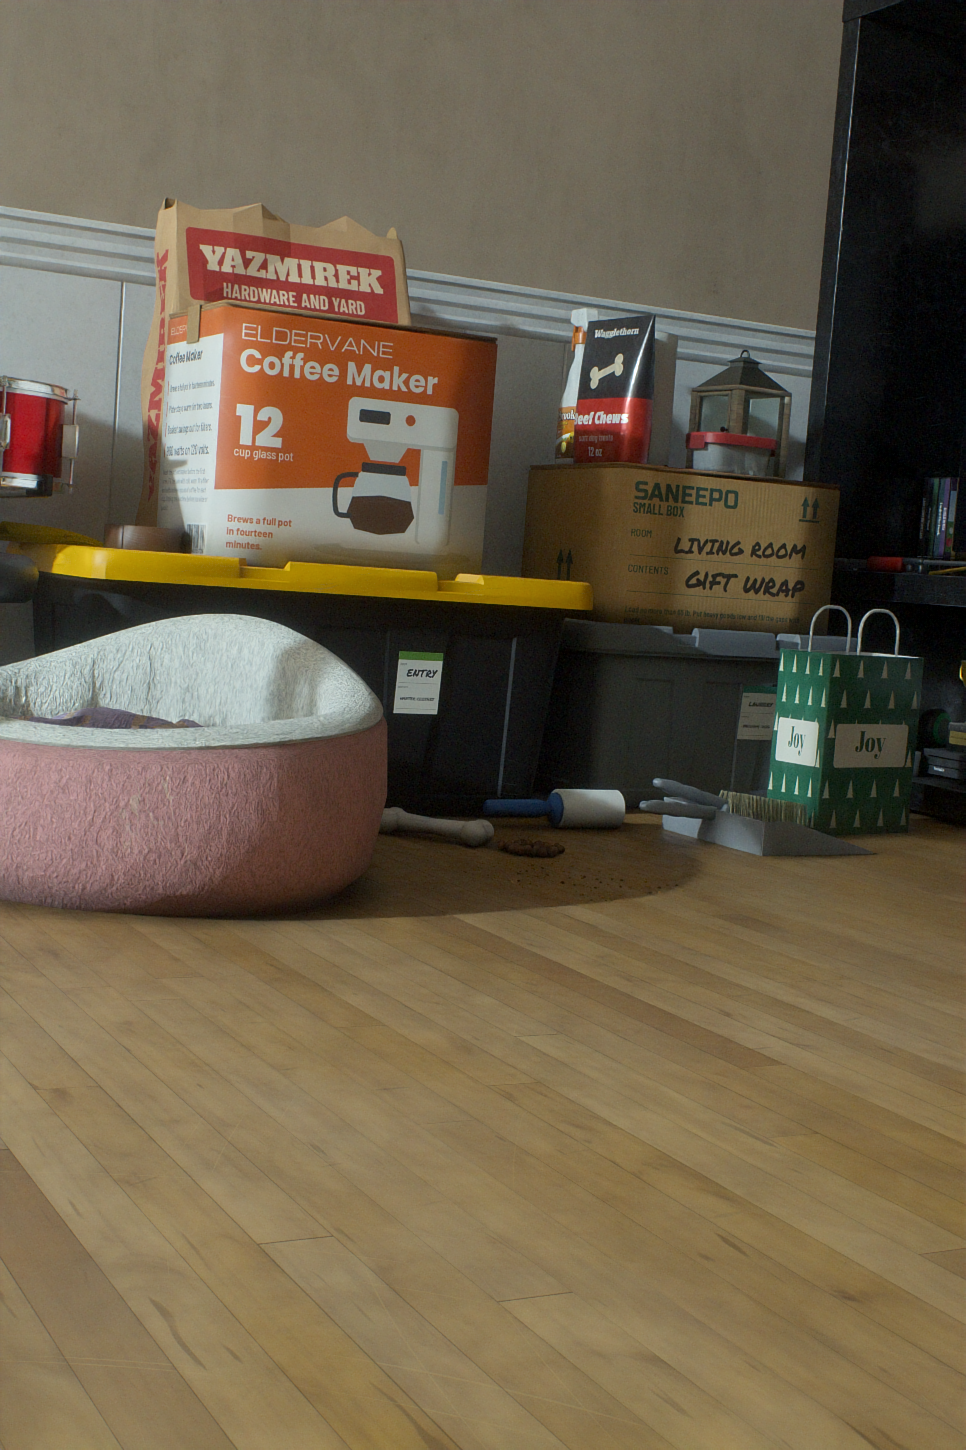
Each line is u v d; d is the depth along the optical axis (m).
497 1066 1.403
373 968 1.709
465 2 3.191
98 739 1.829
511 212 3.277
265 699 2.267
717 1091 1.379
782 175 3.524
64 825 1.827
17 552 2.795
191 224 2.824
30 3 2.866
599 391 3.064
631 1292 0.978
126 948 1.716
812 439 3.498
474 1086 1.344
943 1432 0.840
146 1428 0.788
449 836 2.521
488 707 2.772
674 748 3.050
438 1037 1.476
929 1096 1.409
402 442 2.667
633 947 1.895
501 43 3.231
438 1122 1.251
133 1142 1.162
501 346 3.286
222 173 3.034
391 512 2.672
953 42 3.502
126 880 1.833
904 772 2.976
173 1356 0.860
